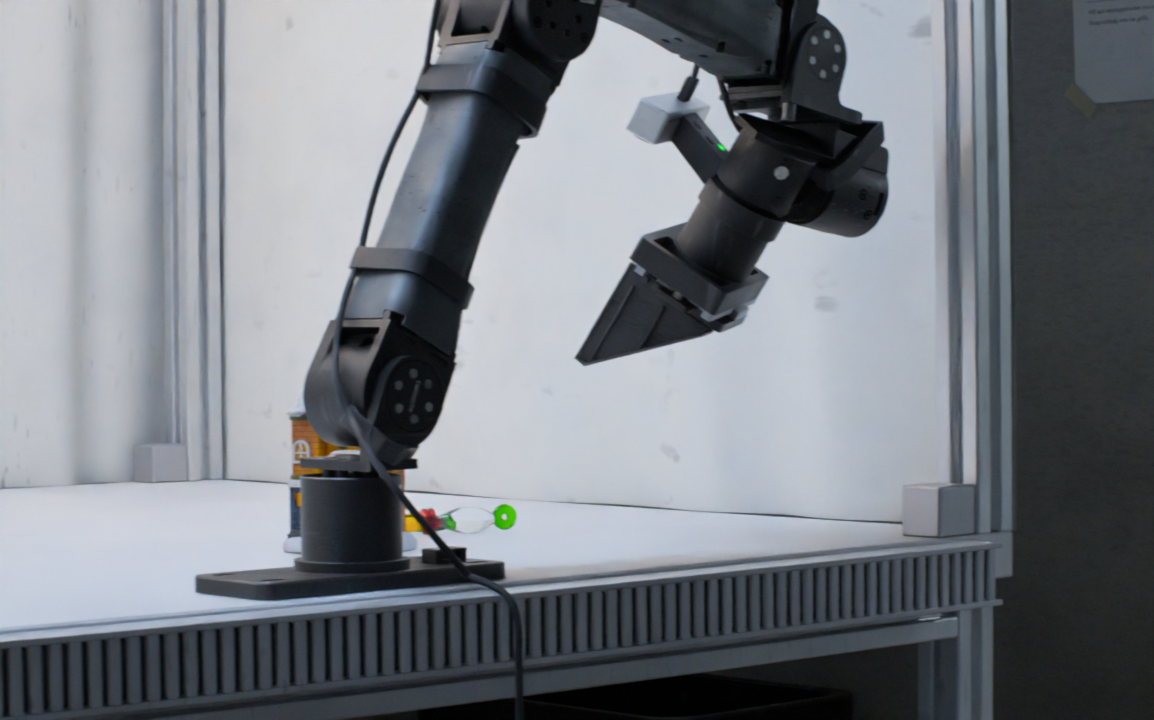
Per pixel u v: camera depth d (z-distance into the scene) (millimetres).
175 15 2800
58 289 2734
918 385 2187
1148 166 3123
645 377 2397
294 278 2732
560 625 1764
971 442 2073
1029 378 3252
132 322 2801
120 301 2793
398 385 1730
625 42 2405
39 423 2725
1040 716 3248
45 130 2727
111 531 2183
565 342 2458
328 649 1646
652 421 2392
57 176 2733
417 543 2057
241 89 2804
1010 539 2094
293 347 2736
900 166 2193
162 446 2768
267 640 1614
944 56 2083
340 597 1688
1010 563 2095
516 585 1777
